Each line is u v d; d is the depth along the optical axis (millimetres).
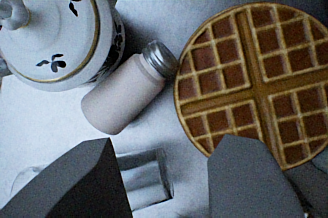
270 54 259
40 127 339
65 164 98
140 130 323
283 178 81
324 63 255
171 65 251
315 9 285
